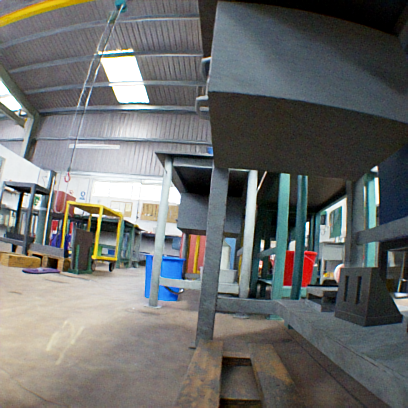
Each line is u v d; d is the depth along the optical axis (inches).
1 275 54.84
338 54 19.76
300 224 46.19
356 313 17.24
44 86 315.67
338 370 23.74
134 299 64.69
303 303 30.18
